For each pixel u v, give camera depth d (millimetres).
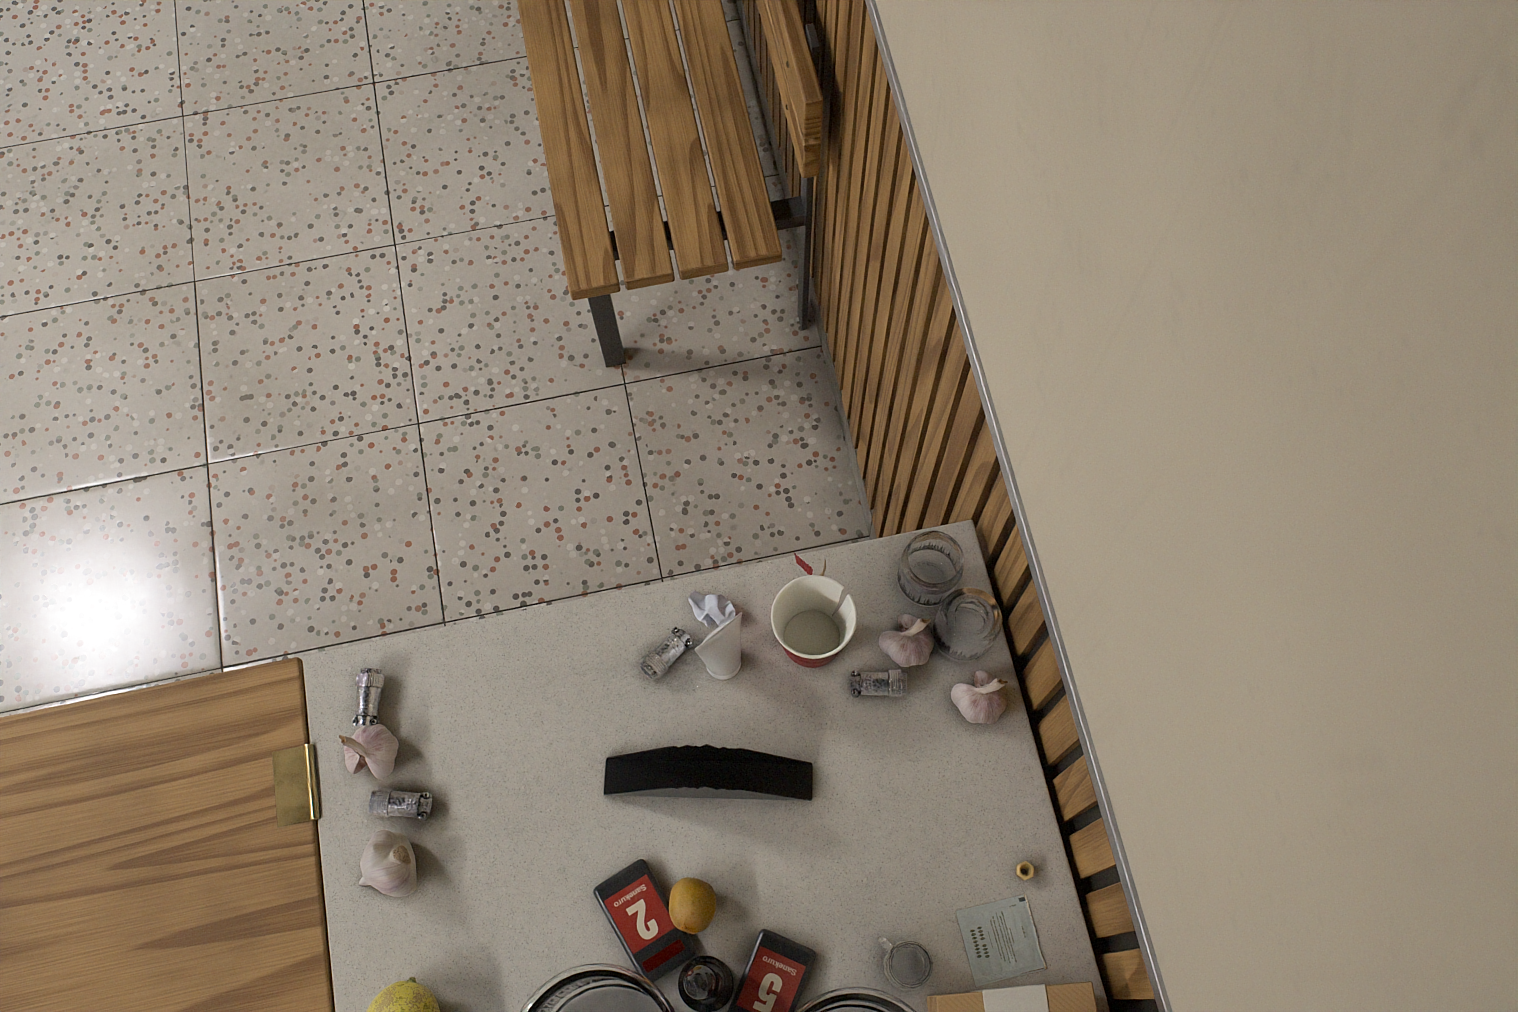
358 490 2597
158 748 1479
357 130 2881
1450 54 557
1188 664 1004
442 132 2879
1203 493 910
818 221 2396
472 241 2786
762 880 1430
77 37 2966
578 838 1445
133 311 2731
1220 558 903
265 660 2481
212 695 1499
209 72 2933
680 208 2282
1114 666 1188
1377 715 731
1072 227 1068
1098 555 1170
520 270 2763
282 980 1396
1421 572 658
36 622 2506
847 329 2330
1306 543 774
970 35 1244
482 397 2665
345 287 2750
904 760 1474
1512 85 523
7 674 2472
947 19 1311
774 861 1437
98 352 2699
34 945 1408
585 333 2713
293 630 2501
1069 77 1007
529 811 1455
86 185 2834
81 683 2467
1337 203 668
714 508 2583
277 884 1429
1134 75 886
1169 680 1052
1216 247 814
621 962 1402
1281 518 800
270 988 1393
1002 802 1458
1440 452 622
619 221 2273
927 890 1427
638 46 2397
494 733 1484
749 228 2268
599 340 2576
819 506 2585
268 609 2515
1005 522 1459
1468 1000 695
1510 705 606
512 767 1471
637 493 2594
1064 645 1339
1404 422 647
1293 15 674
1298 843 869
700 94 2362
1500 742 620
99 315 2728
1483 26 533
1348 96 639
